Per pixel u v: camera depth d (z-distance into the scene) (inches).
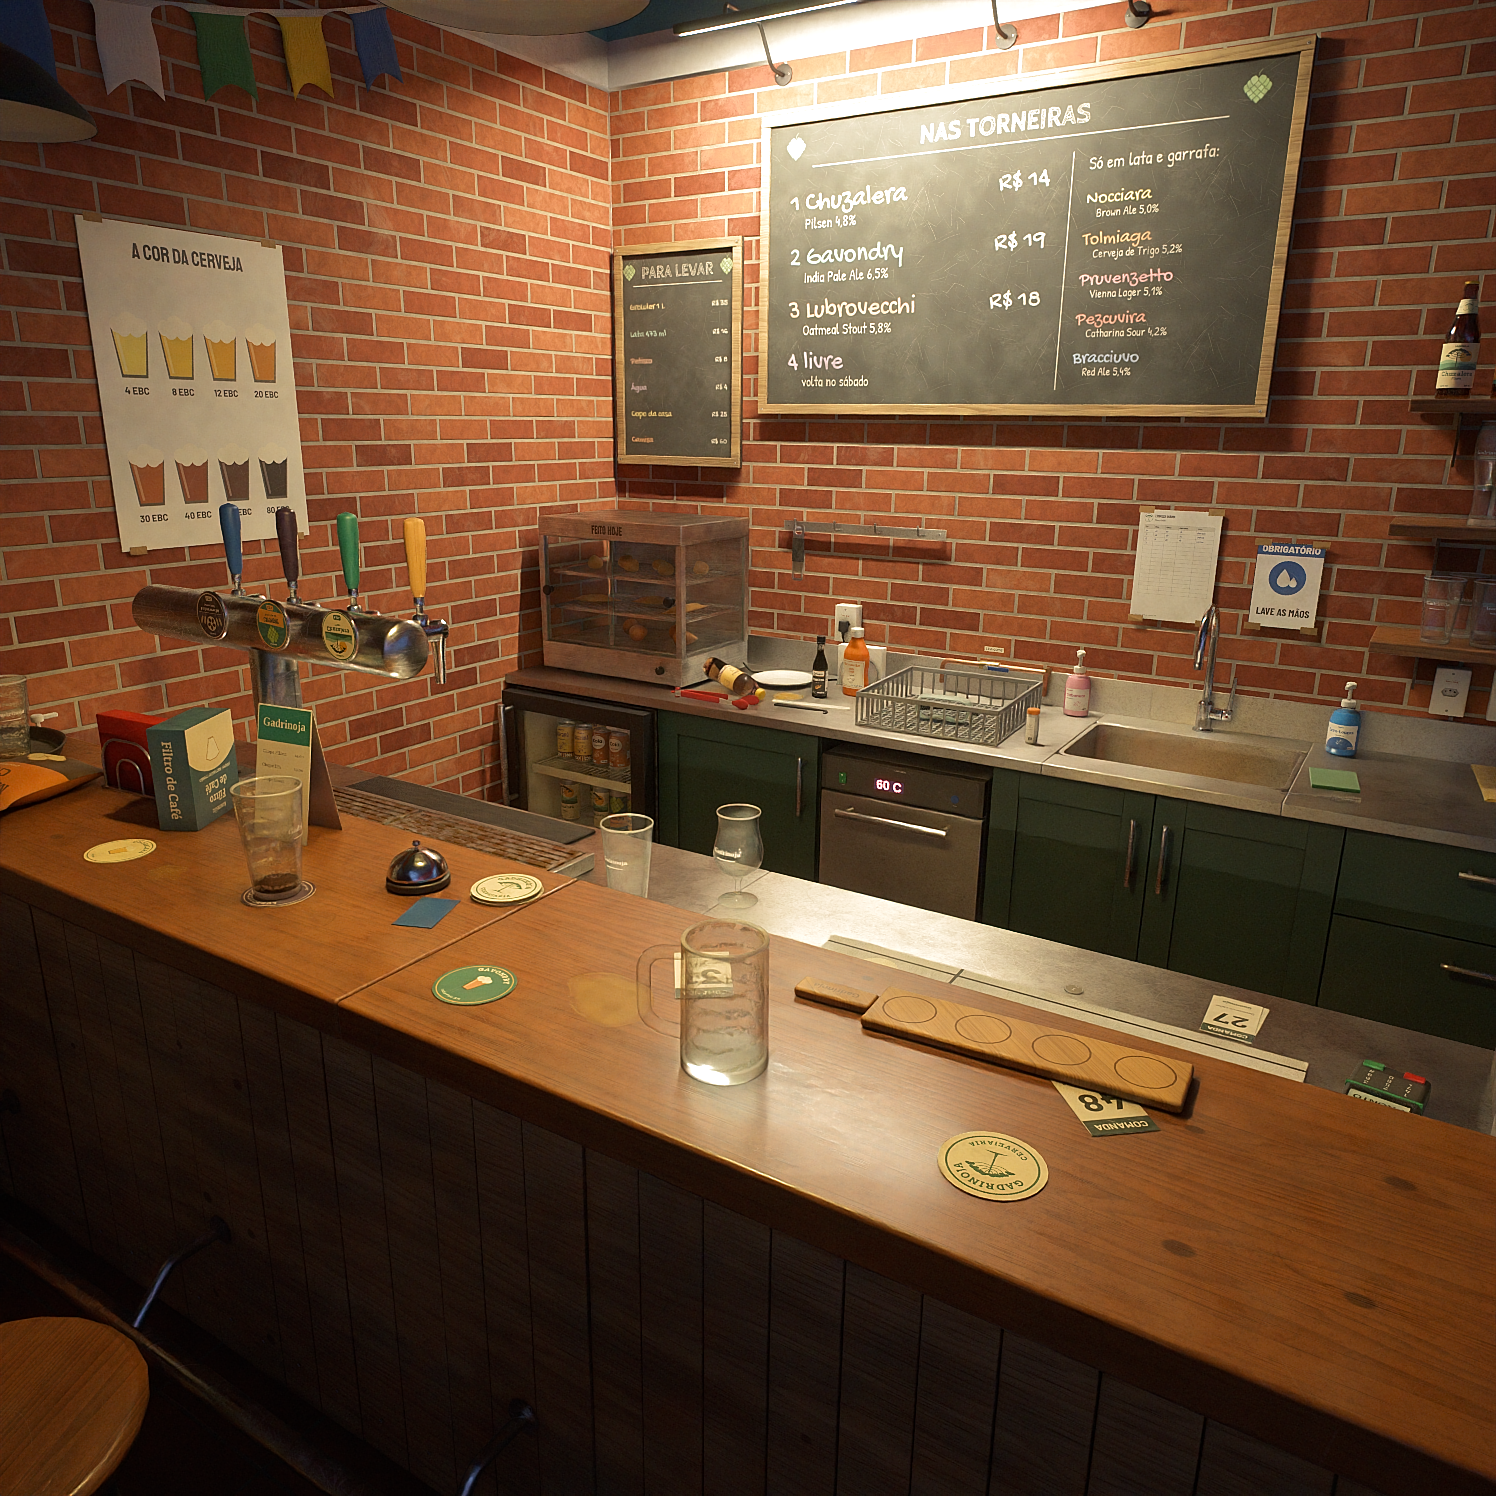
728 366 142.64
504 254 132.96
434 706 134.73
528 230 135.60
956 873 116.80
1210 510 116.90
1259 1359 30.14
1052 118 115.93
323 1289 73.64
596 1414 61.25
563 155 138.59
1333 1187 36.98
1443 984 94.88
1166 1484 43.12
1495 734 107.80
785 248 134.85
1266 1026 59.85
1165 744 119.90
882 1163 37.94
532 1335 62.63
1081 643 127.53
